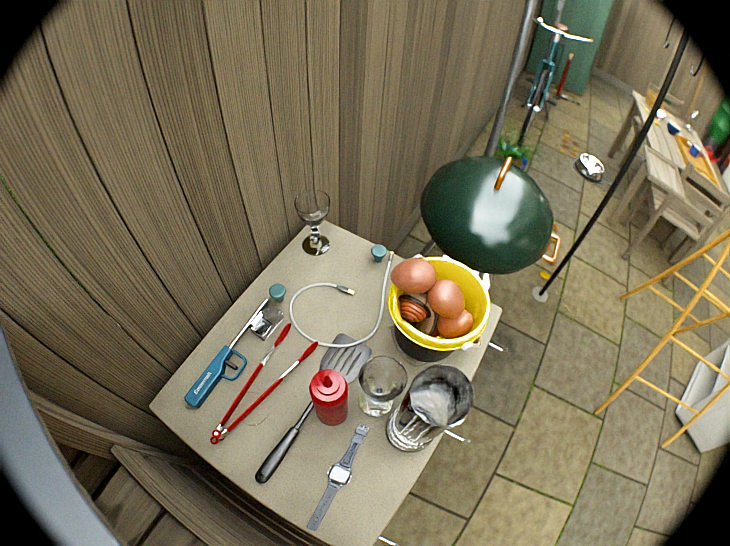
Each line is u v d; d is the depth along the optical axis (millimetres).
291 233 887
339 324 733
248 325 708
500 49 2004
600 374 1530
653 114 833
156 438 709
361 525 509
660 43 2977
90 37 242
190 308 659
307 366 679
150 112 382
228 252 694
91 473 453
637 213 2266
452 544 1110
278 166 709
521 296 1791
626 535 1012
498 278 1851
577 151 2663
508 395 1487
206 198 567
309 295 769
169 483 511
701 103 3103
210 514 517
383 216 1475
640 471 1202
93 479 461
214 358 654
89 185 349
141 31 296
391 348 706
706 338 1623
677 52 617
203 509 521
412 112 1199
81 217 358
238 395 613
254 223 727
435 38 1035
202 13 354
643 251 2036
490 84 2207
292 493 538
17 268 286
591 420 1394
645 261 1983
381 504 533
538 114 2975
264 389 647
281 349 696
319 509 522
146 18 289
